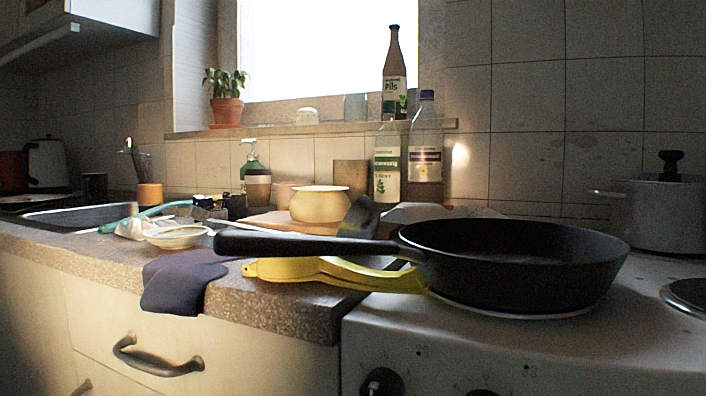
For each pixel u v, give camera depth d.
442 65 1.024
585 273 0.295
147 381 0.476
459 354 0.283
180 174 1.246
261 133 1.055
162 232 0.575
